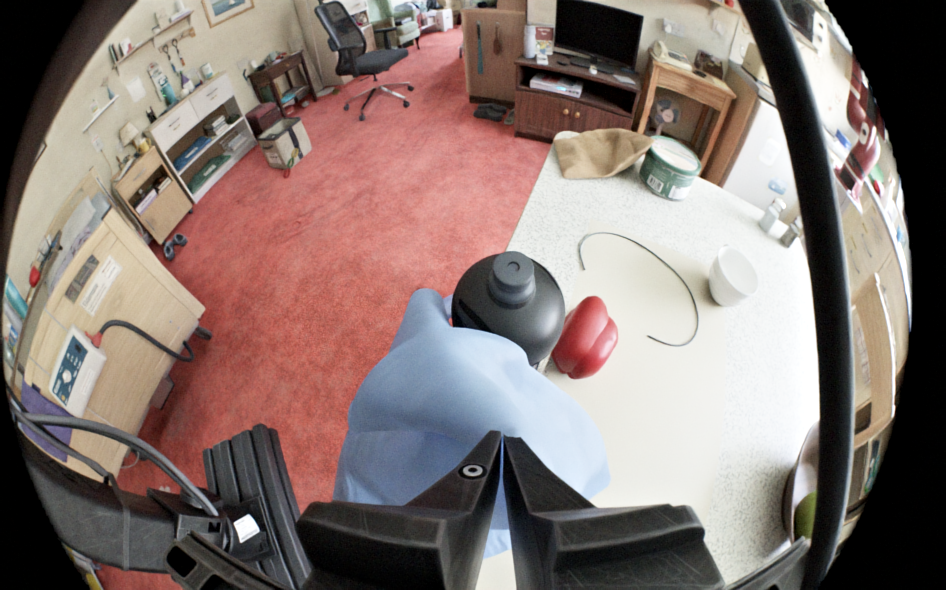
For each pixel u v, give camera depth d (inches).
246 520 8.54
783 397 10.80
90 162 43.70
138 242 26.24
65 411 14.81
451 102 94.76
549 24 60.21
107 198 53.11
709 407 11.87
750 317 14.11
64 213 37.04
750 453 9.88
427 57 132.43
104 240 21.08
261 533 8.90
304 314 52.74
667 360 13.71
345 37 82.47
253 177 84.16
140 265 27.47
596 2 50.46
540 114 68.61
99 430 3.59
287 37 98.36
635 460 11.35
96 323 21.44
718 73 42.88
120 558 2.26
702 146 60.96
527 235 19.18
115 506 2.99
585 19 50.46
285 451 39.24
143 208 61.65
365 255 59.00
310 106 112.13
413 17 129.91
